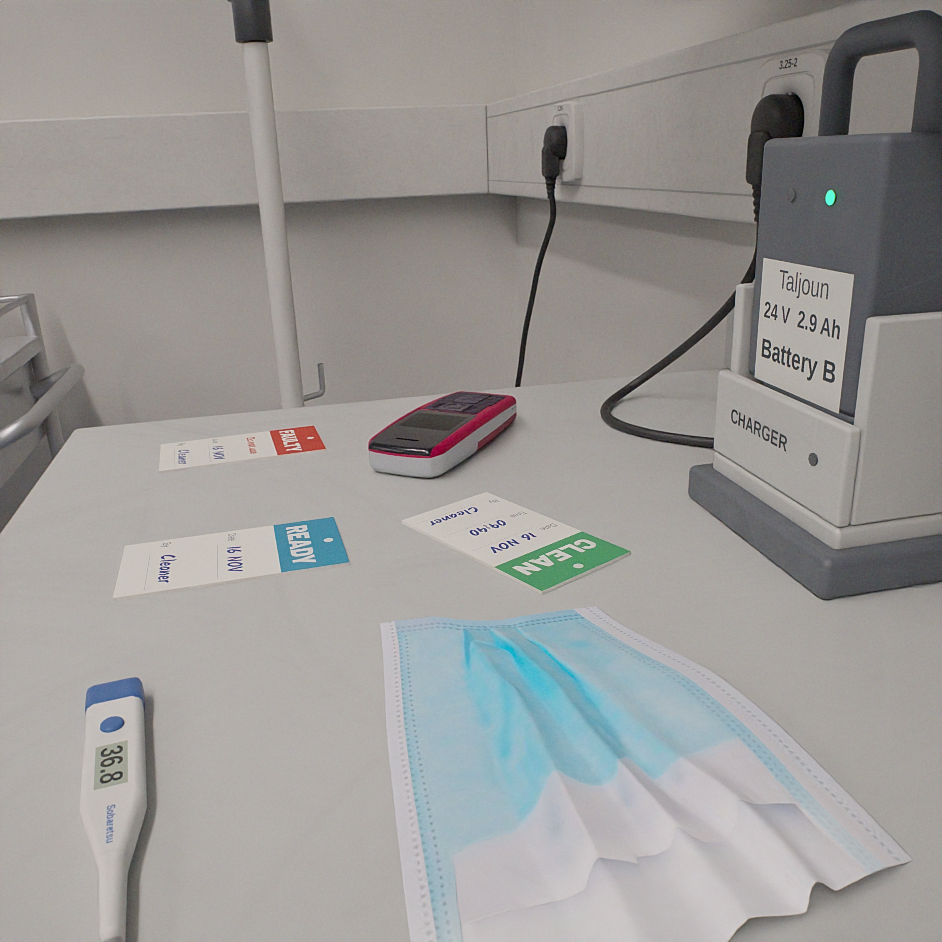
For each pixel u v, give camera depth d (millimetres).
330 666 334
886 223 335
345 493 509
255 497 508
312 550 431
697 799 248
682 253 860
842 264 357
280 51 1264
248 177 1255
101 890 221
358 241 1380
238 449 591
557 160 952
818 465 373
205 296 1355
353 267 1391
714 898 217
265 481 534
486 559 414
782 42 555
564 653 323
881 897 220
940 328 343
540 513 470
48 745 293
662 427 608
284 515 480
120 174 1216
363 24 1276
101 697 302
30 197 1200
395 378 1468
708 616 359
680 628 351
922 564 370
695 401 668
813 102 514
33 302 1216
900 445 358
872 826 239
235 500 505
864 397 348
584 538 432
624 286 1013
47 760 285
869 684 309
